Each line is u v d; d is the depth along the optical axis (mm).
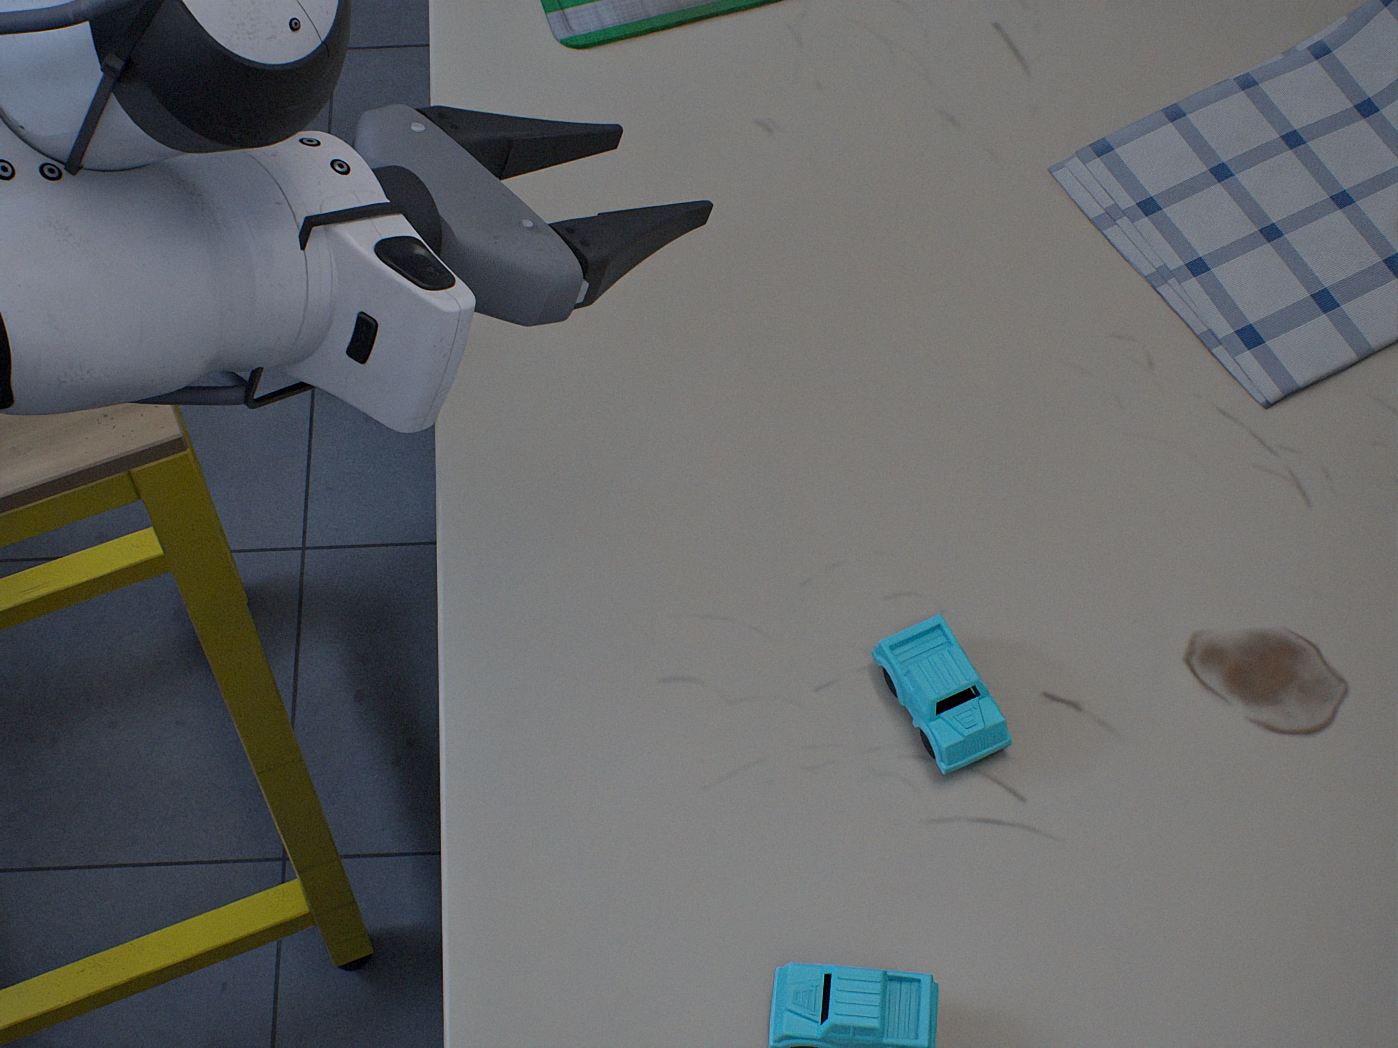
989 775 1155
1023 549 1223
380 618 2062
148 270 833
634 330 1303
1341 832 1135
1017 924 1114
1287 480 1241
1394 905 1115
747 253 1330
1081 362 1285
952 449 1257
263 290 875
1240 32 1410
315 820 1656
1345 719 1167
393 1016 1869
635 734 1171
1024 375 1281
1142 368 1282
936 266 1322
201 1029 1867
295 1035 1863
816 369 1286
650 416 1272
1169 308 1303
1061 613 1202
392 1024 1866
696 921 1118
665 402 1277
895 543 1226
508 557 1227
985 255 1325
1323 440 1254
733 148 1371
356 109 2375
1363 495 1235
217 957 1776
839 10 1426
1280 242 1316
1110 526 1229
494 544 1232
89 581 1935
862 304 1309
